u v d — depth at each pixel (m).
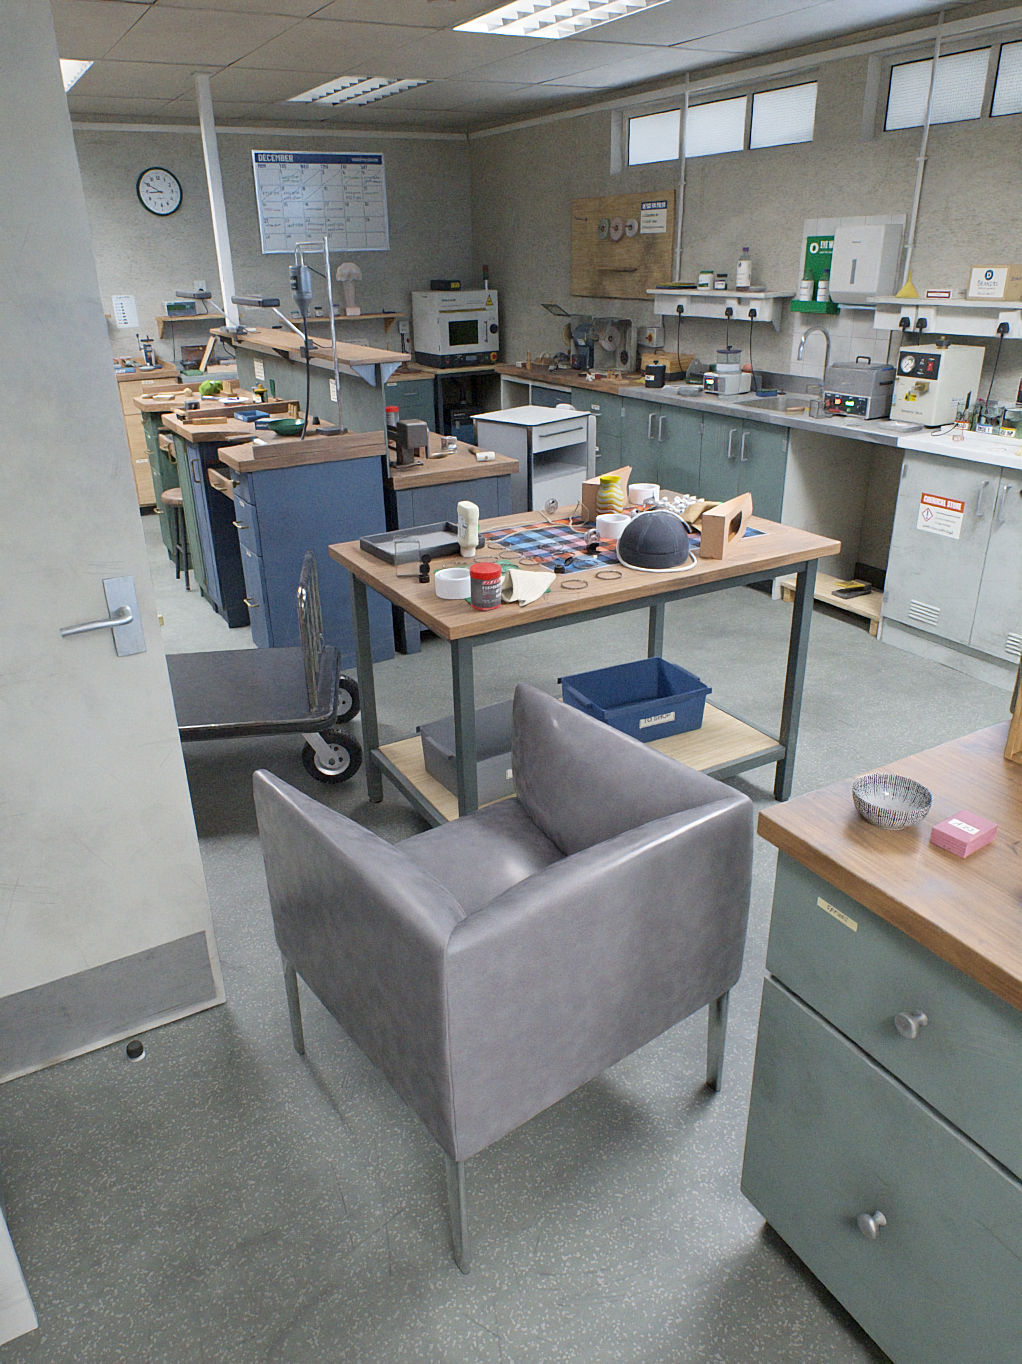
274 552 3.843
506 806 2.263
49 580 1.807
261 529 3.785
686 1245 1.746
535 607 2.322
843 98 4.542
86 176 6.379
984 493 3.708
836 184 4.678
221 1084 2.112
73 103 5.827
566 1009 1.595
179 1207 1.841
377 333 7.684
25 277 1.623
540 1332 1.613
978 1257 1.245
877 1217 1.388
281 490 3.770
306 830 1.725
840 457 4.739
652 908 1.657
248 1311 1.657
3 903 1.979
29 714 1.874
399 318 7.728
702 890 1.730
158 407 5.146
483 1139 1.580
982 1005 1.152
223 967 2.458
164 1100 2.076
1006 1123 1.159
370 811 3.123
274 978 2.416
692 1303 1.651
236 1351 1.597
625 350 6.166
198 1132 1.998
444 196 7.565
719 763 2.948
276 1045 2.211
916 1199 1.322
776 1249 1.735
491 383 8.022
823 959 1.381
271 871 1.944
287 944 1.987
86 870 2.042
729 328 5.510
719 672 4.060
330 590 4.018
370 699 3.021
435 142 7.390
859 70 4.437
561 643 4.399
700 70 5.265
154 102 5.878
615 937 1.617
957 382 4.061
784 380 5.212
